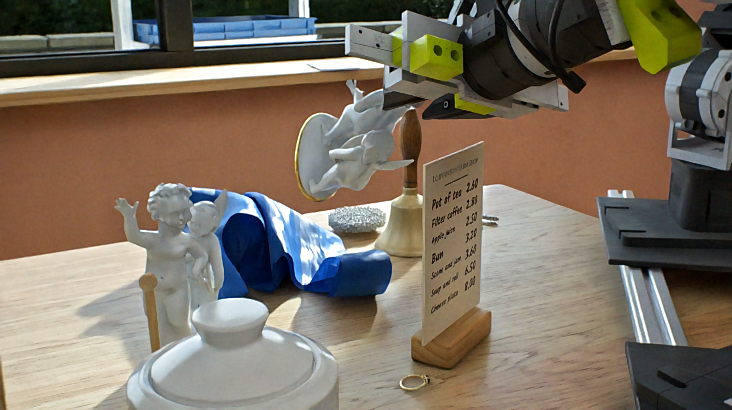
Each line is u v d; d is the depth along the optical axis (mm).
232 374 327
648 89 1925
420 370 611
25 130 1295
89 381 602
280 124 1501
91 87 1281
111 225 1398
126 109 1362
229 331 331
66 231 1364
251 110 1467
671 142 812
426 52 498
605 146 1904
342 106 1552
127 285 793
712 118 747
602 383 587
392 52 533
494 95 539
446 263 616
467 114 614
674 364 517
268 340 350
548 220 986
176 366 336
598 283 780
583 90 1829
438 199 589
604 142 1899
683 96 767
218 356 335
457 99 554
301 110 1514
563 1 429
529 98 569
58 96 1260
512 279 794
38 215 1337
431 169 572
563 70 466
